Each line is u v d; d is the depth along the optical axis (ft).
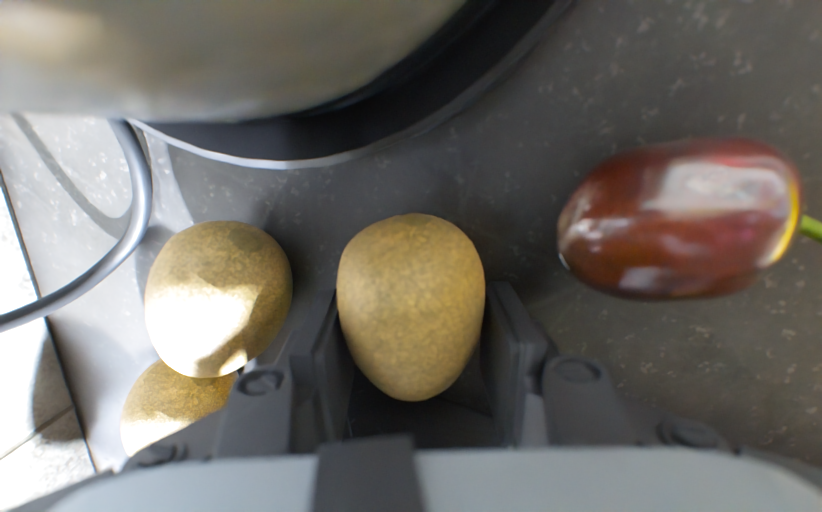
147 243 0.531
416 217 0.343
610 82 0.325
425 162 0.392
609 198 0.282
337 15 0.166
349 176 0.418
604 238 0.285
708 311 0.391
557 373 0.278
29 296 0.620
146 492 0.164
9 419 0.652
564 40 0.320
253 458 0.210
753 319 0.384
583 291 0.413
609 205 0.281
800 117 0.306
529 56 0.331
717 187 0.258
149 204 0.486
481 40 0.285
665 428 0.239
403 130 0.313
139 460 0.228
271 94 0.216
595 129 0.343
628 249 0.280
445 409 0.462
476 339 0.366
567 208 0.312
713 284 0.287
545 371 0.267
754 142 0.268
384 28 0.198
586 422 0.223
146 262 0.548
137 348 0.641
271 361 0.578
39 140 0.496
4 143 0.513
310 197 0.440
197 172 0.461
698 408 0.443
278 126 0.356
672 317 0.403
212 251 0.373
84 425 0.799
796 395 0.408
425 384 0.338
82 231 0.551
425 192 0.406
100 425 0.783
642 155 0.280
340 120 0.339
